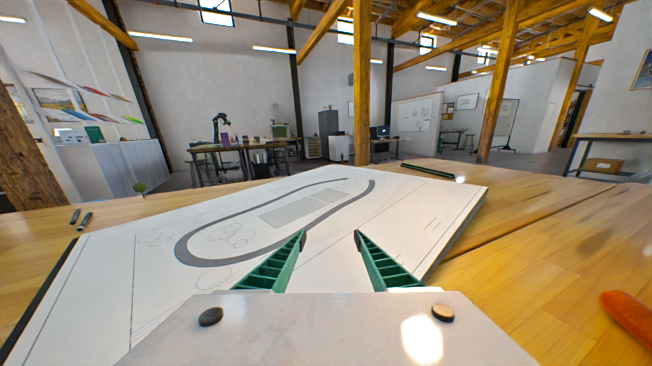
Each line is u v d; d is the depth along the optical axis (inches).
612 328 7.87
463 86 343.90
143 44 207.85
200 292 10.01
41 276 12.28
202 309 2.29
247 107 264.26
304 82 284.94
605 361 6.82
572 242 13.44
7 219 21.55
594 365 6.72
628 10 129.09
